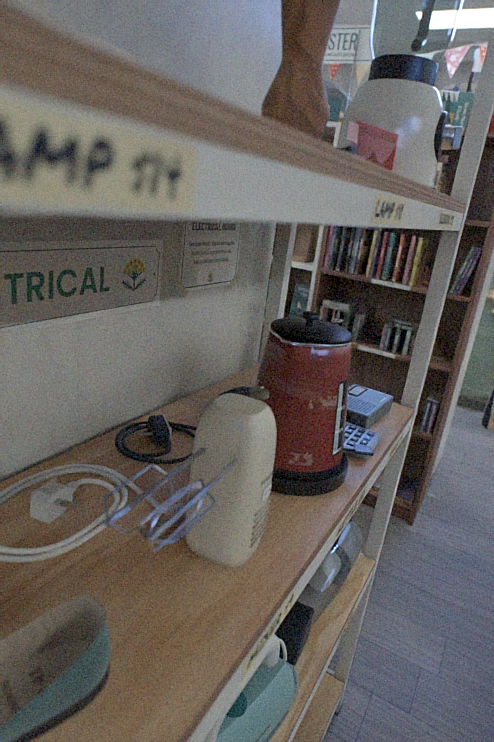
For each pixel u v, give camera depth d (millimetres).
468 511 2493
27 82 139
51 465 706
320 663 936
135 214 190
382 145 712
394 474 1157
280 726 815
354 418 943
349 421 950
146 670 429
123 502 637
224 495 527
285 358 681
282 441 704
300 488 708
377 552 1226
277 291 1191
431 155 776
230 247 1042
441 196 719
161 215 203
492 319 3636
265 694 783
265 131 255
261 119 249
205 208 228
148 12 695
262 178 265
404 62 745
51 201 156
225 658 450
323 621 1031
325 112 505
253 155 260
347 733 1361
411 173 768
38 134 146
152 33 711
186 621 483
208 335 1063
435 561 2094
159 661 439
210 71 842
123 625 469
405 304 2364
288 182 293
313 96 492
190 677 428
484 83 900
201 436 524
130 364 864
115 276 768
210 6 800
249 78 945
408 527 2300
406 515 2342
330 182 348
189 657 446
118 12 652
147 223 806
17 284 622
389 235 2111
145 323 870
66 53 147
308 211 328
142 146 183
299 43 484
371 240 2242
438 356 2160
